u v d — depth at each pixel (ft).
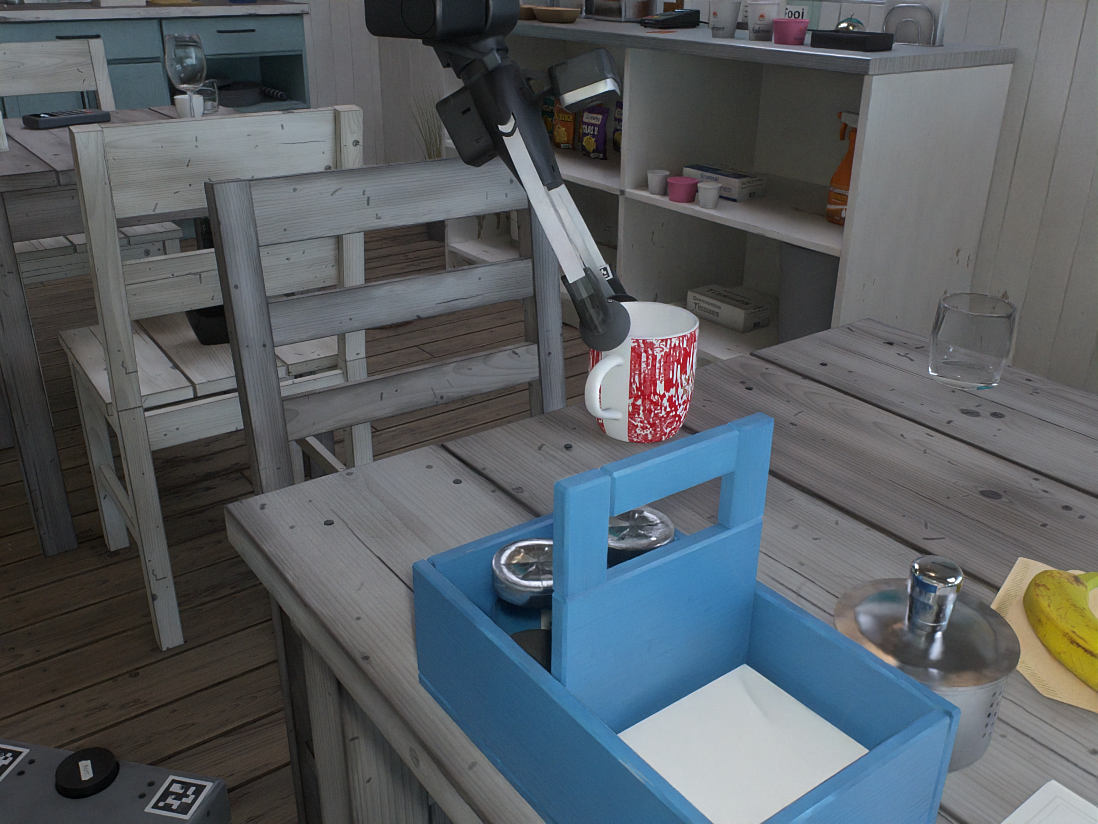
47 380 9.198
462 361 4.032
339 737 2.299
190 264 4.947
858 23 8.339
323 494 2.295
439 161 3.772
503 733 1.470
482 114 2.468
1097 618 1.885
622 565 1.365
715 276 10.470
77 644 5.701
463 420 8.511
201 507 7.144
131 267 4.786
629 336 2.417
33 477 6.281
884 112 7.126
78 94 12.145
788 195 9.163
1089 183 7.655
